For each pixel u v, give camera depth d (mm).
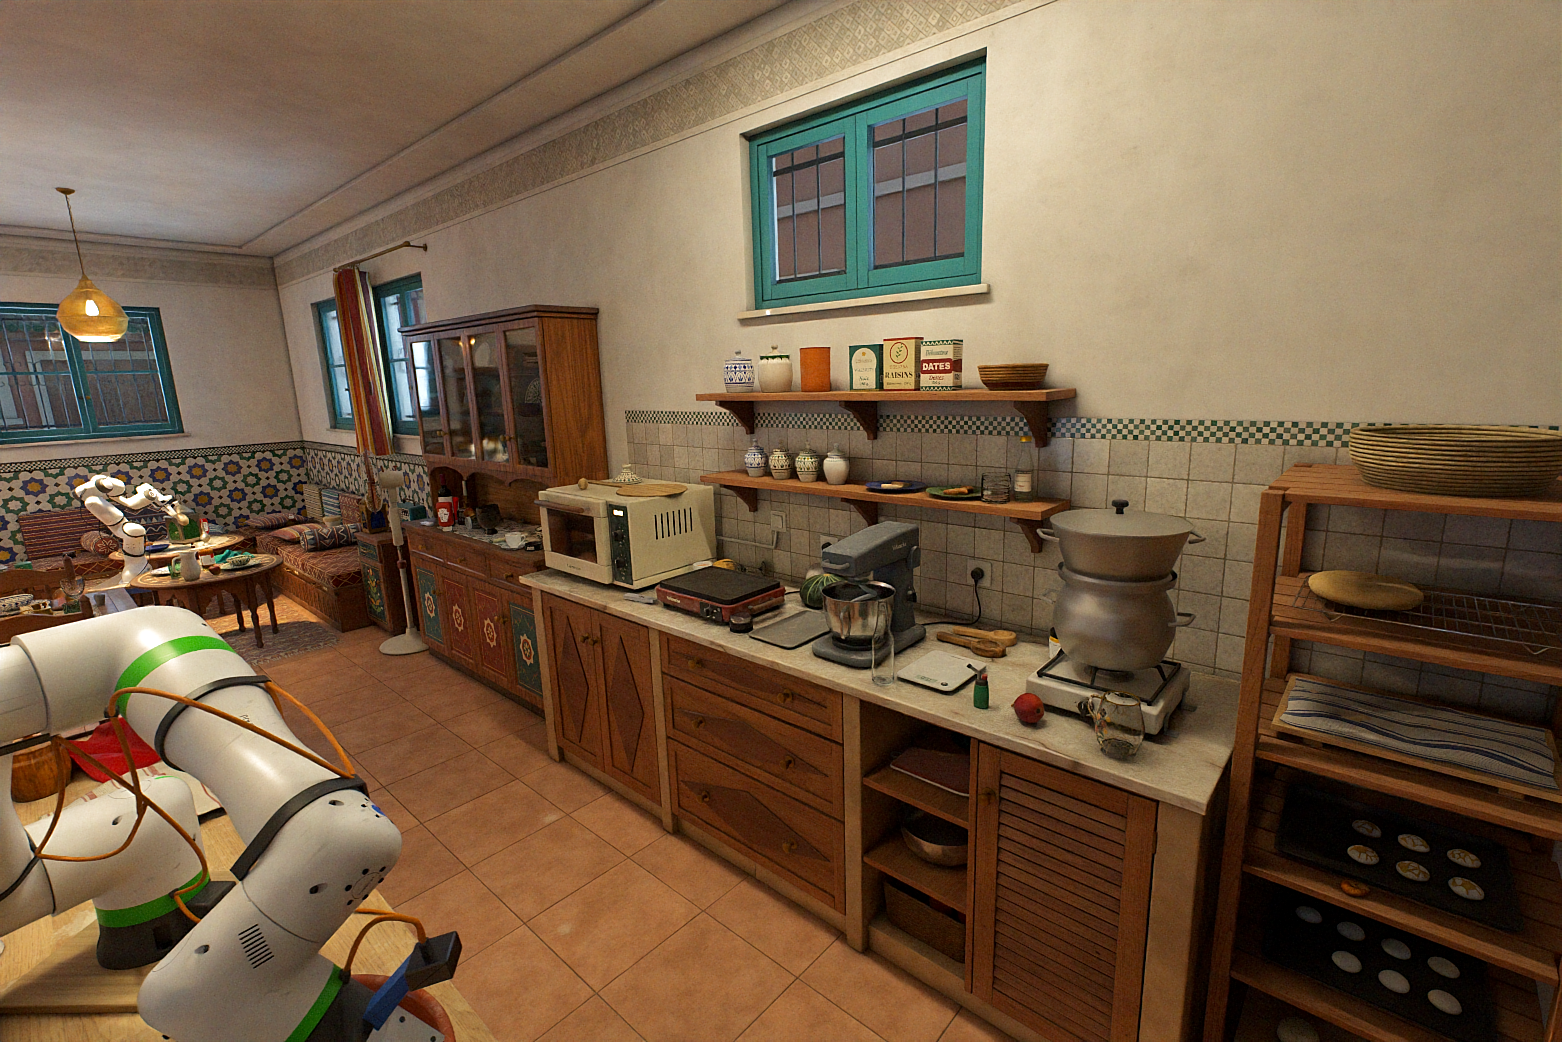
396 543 4555
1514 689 1496
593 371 3463
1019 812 1667
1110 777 1451
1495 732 1339
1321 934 1591
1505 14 1346
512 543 3535
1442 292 1468
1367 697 1498
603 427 3541
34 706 781
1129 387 1899
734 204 2724
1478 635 1221
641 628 2576
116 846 1024
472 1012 984
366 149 3828
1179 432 1834
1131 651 1586
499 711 3720
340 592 4948
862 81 2271
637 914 2279
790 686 2117
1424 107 1439
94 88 2965
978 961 1814
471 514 4062
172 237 5833
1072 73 1861
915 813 2144
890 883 2108
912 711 1760
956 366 2093
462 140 3664
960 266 2216
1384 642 1256
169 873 1079
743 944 2145
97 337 4503
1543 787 1200
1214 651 1868
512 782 3055
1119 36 1775
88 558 5593
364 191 4558
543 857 2566
